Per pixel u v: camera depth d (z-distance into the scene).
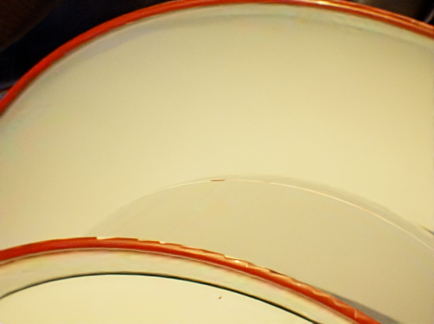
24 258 0.139
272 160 0.190
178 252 0.131
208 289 0.135
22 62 0.356
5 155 0.196
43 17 0.265
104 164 0.199
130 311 0.136
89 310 0.138
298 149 0.187
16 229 0.207
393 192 0.185
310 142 0.186
